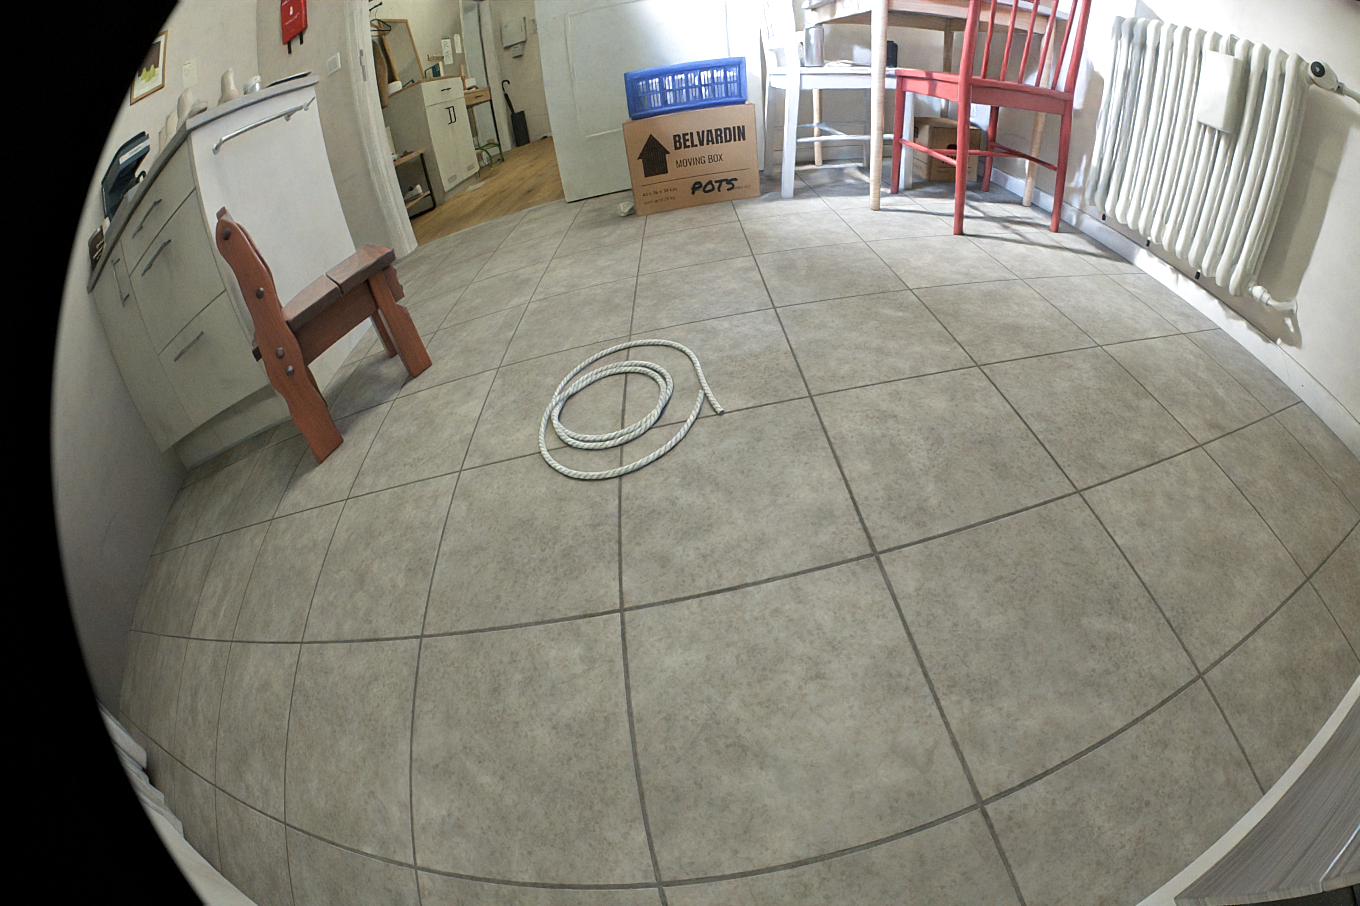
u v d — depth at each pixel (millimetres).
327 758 268
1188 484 620
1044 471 647
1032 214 1510
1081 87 1187
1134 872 268
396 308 741
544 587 506
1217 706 378
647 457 654
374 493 593
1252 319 893
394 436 699
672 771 369
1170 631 456
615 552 550
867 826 338
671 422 721
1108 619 478
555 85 1398
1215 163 761
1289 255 736
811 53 1281
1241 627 443
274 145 472
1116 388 788
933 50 1783
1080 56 999
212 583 360
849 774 375
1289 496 588
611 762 368
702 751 387
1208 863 158
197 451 570
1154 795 323
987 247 1242
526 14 3413
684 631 480
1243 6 536
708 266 1140
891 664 457
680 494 619
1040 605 499
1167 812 306
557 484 627
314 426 607
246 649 313
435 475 631
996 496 616
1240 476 627
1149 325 968
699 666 452
